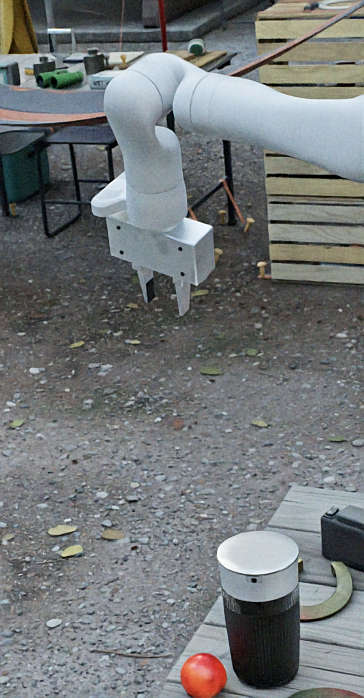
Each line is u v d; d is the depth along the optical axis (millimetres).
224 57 5547
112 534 3609
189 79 1545
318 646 1769
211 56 5515
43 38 10207
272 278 5176
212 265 1750
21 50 6827
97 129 5919
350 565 1926
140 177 1656
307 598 1871
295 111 1439
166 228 1712
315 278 5105
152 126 1590
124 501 3766
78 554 3531
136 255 1767
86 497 3817
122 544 3570
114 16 10499
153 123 1590
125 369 4598
